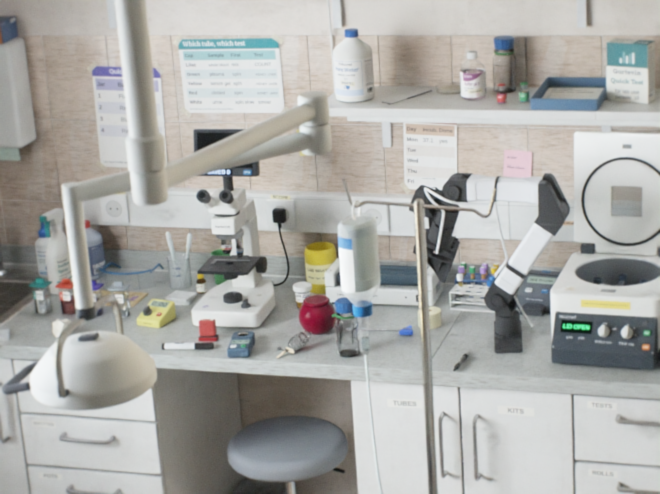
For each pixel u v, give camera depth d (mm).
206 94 4726
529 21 4402
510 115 4238
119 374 2475
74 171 4934
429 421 3007
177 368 4330
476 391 4127
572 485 4134
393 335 4358
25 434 4562
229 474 4963
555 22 4383
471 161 4567
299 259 4805
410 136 4590
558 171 4505
